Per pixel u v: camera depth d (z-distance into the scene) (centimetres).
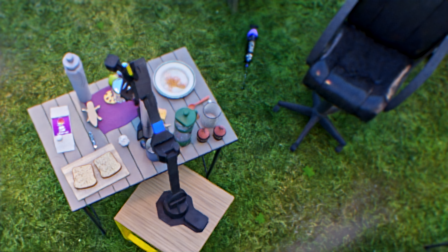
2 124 209.8
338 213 202.8
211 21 228.8
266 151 208.1
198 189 149.6
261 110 214.7
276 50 224.0
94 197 128.3
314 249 197.9
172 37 224.3
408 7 149.9
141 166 131.3
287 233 199.6
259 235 198.1
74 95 137.0
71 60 114.1
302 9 232.2
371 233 200.8
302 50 225.4
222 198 149.0
